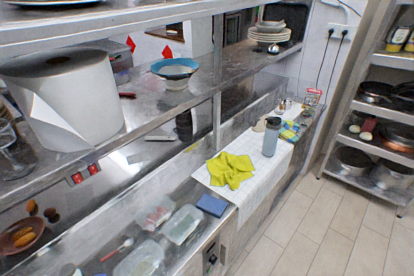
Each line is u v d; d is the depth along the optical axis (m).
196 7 0.812
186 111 1.427
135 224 1.015
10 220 0.900
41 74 0.611
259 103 1.747
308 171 2.476
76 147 0.737
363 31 1.763
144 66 2.779
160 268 0.863
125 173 1.098
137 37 3.238
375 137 1.963
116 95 0.802
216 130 1.316
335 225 1.953
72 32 0.551
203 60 1.456
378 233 1.892
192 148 1.286
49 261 0.853
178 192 1.159
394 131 1.971
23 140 0.794
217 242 1.127
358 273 1.650
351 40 1.605
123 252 0.914
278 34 1.574
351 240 1.845
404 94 1.744
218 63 1.081
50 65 0.670
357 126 2.002
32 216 0.871
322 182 2.346
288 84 2.067
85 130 0.721
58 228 0.867
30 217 0.870
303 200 2.168
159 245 0.936
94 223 0.948
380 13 1.818
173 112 0.970
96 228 0.968
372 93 1.720
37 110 0.555
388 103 1.758
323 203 2.137
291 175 2.135
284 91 2.065
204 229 0.991
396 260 1.724
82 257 0.900
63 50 0.796
